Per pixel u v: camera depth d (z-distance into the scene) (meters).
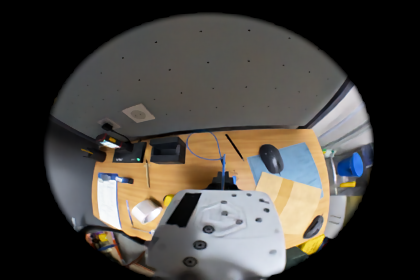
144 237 0.239
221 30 0.064
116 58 0.081
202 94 0.226
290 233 0.181
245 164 0.319
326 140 0.613
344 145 0.689
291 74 0.133
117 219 0.274
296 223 0.194
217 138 0.372
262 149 0.309
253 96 0.225
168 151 0.366
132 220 0.276
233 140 0.360
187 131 0.534
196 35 0.074
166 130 0.398
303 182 0.255
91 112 0.208
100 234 0.654
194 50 0.108
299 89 0.169
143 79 0.158
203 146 0.367
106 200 0.319
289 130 0.342
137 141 0.429
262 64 0.128
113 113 0.248
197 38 0.081
